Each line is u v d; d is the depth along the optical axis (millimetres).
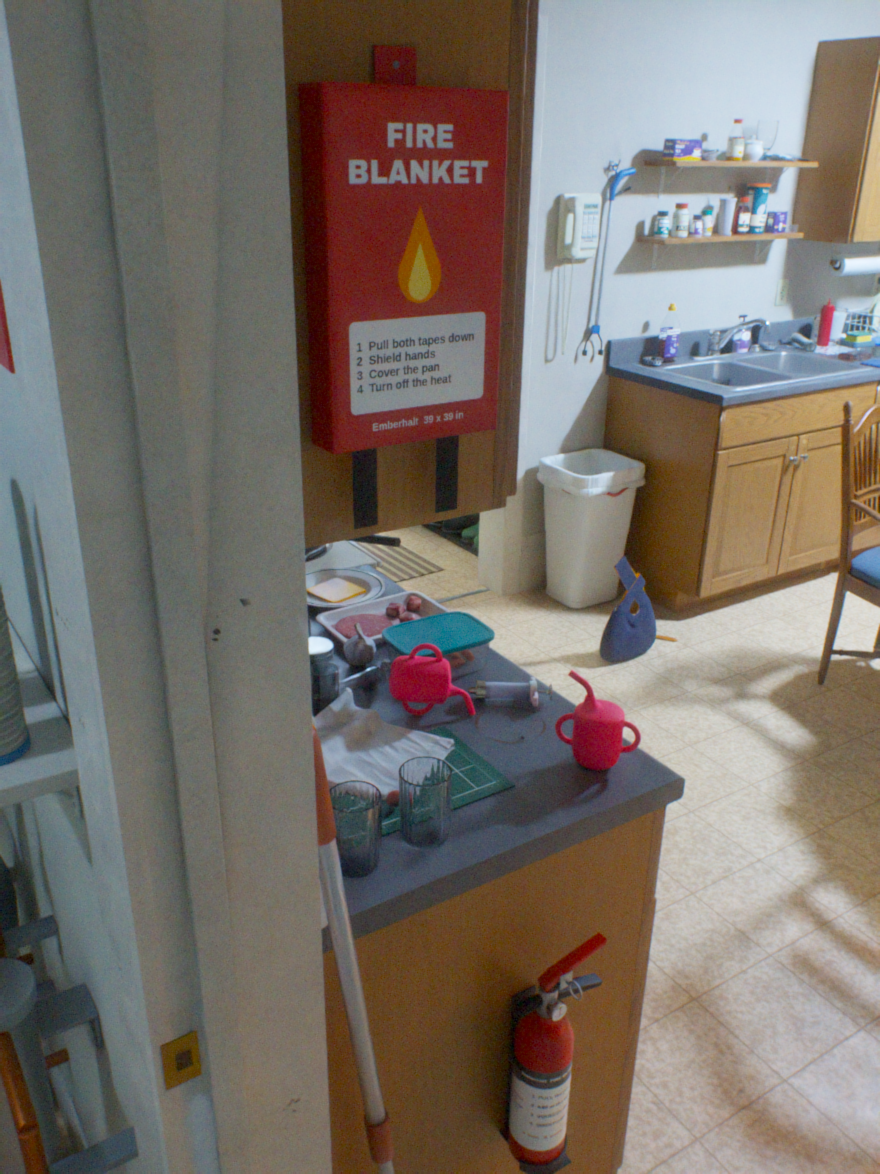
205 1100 952
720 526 3870
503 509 4047
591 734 1383
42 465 711
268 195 682
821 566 4513
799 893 2542
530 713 1557
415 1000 1261
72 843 1115
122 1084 1187
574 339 3942
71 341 646
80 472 679
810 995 2235
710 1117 1949
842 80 4033
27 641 1081
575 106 3572
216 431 722
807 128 4209
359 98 773
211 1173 992
